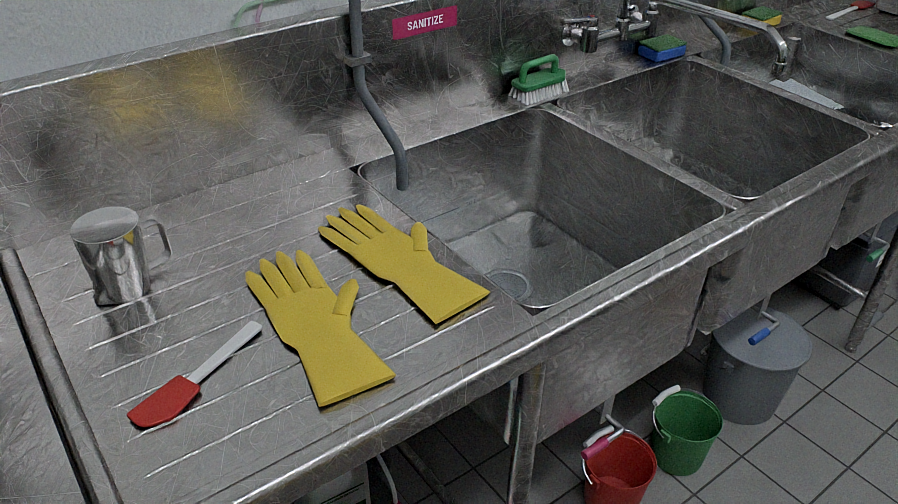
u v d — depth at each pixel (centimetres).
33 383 88.7
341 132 140.3
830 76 202.4
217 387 90.7
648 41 179.7
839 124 154.6
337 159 137.0
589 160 149.8
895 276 256.5
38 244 114.4
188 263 111.1
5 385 88.3
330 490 151.9
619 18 162.9
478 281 108.3
